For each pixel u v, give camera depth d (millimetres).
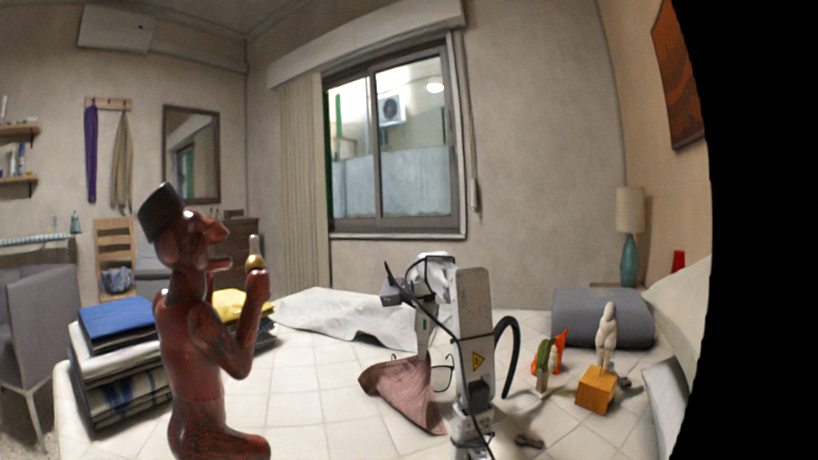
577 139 1353
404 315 940
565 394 424
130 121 2384
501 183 1747
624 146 1088
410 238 2228
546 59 1435
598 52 1145
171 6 2501
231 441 287
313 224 2682
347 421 526
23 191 1536
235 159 3401
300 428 513
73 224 1736
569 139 1394
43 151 1686
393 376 586
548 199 1529
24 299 878
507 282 1745
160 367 566
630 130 953
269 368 747
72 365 518
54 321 1123
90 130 2008
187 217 279
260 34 3270
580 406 370
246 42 3454
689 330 91
